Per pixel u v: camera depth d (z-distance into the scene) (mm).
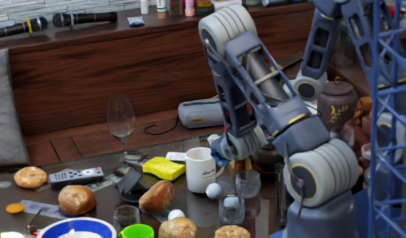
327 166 2067
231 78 2294
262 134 2421
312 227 2108
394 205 2288
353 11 2274
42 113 3681
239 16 2189
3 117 3395
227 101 2338
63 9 3800
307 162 2070
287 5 3843
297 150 2100
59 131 3712
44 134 3694
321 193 2068
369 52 2279
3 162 3387
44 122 3697
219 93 2359
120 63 3709
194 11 3779
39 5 3764
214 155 2629
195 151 2892
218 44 2176
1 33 3611
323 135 2121
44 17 3655
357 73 3773
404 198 1832
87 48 3647
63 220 2610
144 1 3800
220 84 2323
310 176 2072
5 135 3384
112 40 3667
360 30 2286
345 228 2123
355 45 2296
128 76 3738
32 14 3768
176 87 3817
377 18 1682
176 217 2630
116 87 3739
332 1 2331
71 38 3612
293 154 2120
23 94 3631
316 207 2104
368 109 3070
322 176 2055
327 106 3156
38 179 2933
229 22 2180
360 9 2255
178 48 3762
